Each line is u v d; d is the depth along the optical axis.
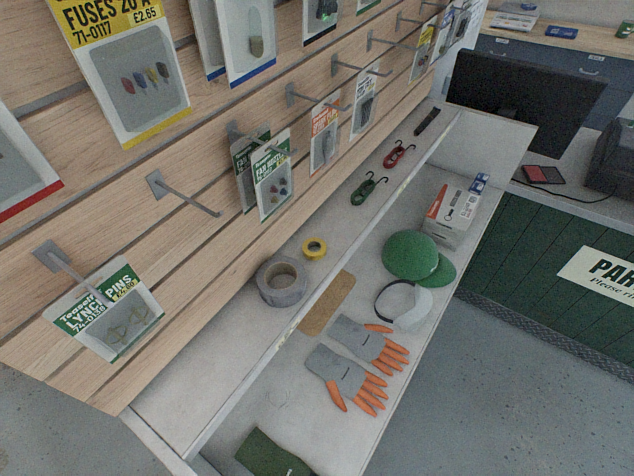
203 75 0.447
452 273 1.107
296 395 0.896
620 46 2.259
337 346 0.980
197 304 0.654
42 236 0.367
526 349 1.866
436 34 1.108
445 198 1.207
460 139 1.353
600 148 1.388
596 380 1.749
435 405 1.697
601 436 1.587
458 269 1.140
